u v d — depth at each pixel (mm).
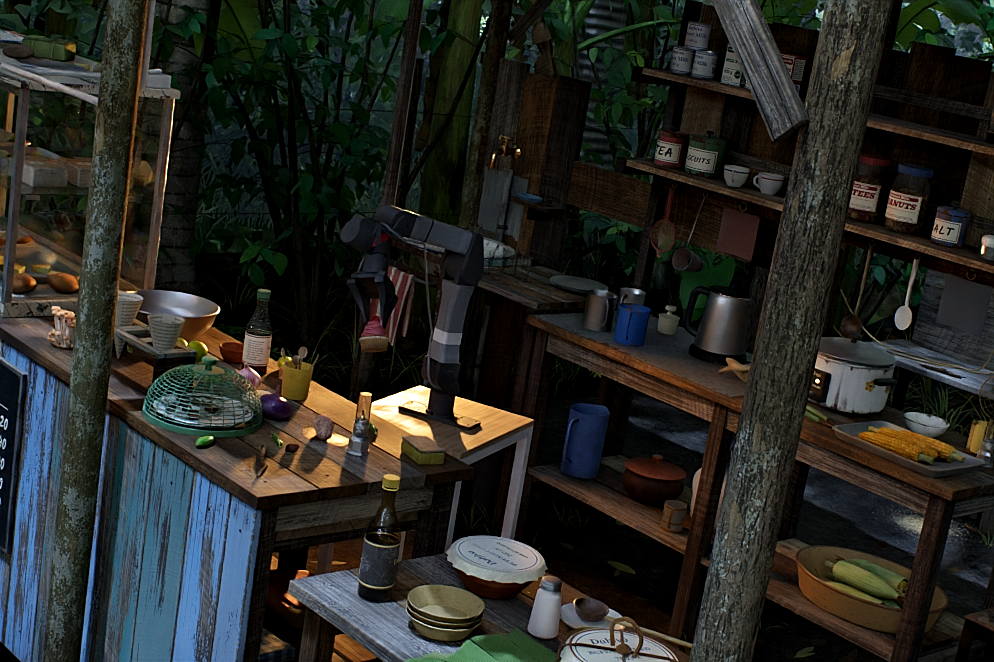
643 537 5566
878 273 7605
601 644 2517
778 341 1919
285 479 3110
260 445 3282
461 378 6271
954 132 4456
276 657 3326
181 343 3548
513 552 3049
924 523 4047
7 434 3788
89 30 7974
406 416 3807
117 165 3187
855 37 1828
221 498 3100
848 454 4186
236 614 3076
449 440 3679
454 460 3386
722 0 1936
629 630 2963
